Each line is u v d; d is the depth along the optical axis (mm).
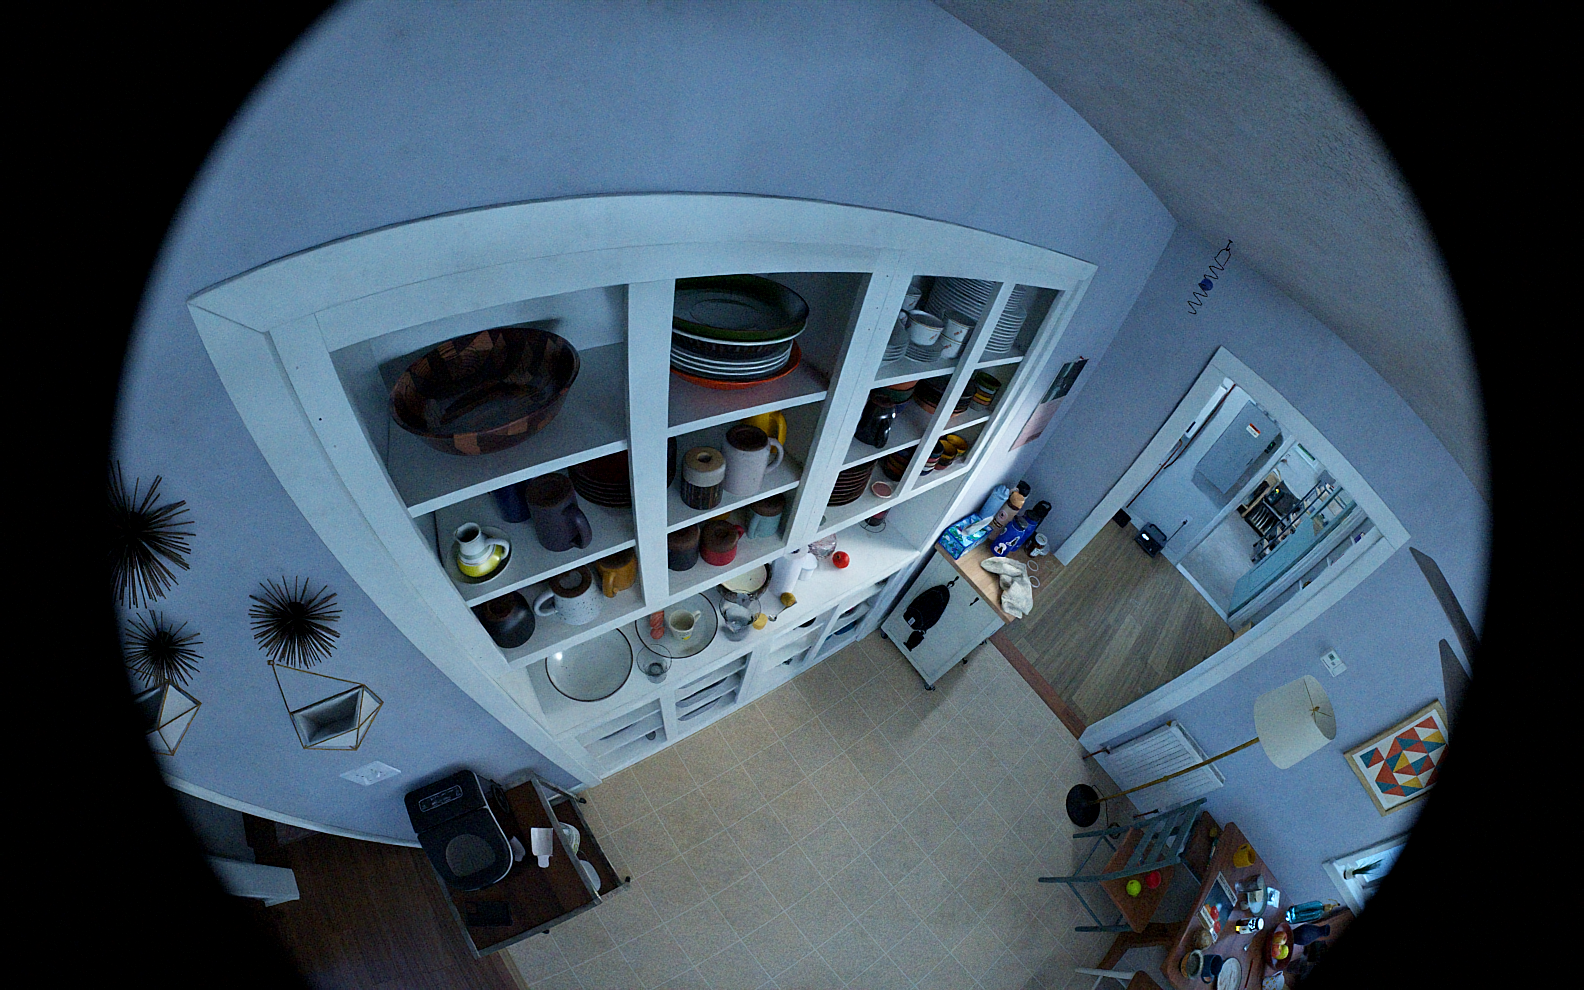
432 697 661
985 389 1270
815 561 1625
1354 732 924
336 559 382
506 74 208
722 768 1879
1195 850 1411
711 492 809
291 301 201
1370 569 874
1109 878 1295
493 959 1018
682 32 253
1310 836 1043
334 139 157
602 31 221
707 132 343
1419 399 505
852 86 370
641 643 1354
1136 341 1504
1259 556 4136
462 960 963
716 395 708
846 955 1366
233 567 275
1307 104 124
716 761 1895
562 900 893
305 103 121
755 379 686
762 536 1086
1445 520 588
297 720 432
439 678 642
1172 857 1070
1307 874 1008
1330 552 2318
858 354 729
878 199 515
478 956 689
